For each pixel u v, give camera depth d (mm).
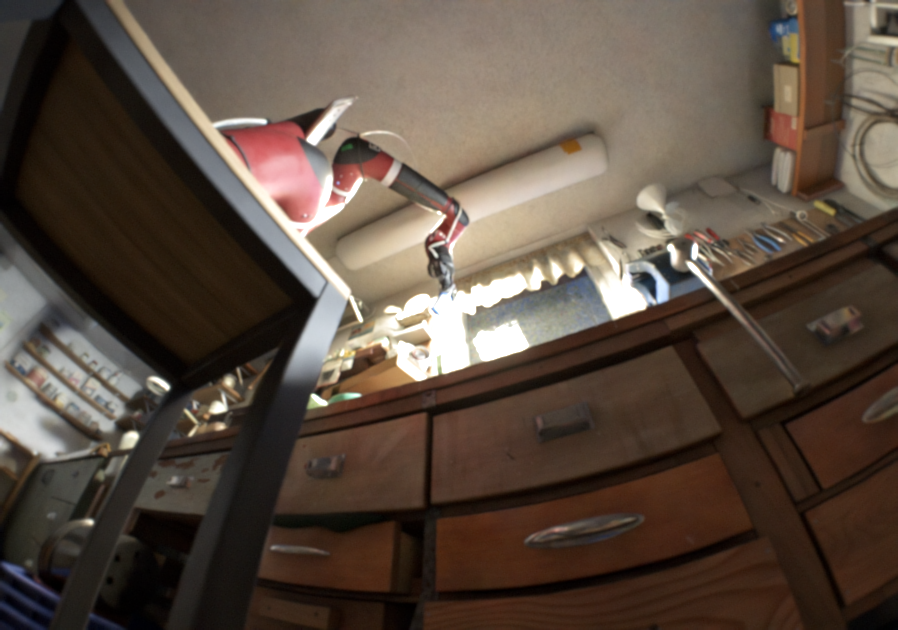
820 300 331
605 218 1704
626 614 207
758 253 1045
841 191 1023
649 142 1426
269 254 243
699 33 1062
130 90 152
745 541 227
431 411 522
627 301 1333
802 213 992
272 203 255
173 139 179
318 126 574
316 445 554
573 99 1332
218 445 681
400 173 921
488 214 1581
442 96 1351
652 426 350
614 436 364
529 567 296
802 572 175
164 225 249
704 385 368
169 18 969
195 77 1177
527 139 1469
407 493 415
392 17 1119
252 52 1151
